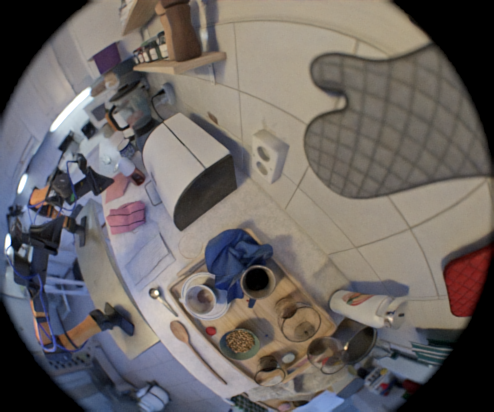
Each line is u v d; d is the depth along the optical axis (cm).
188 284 37.8
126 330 35.7
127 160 44.0
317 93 14.4
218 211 48.4
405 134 6.3
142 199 52.2
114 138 75.2
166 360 83.9
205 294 36.5
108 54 22.2
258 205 48.5
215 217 47.7
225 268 36.6
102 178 37.0
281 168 33.1
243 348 28.2
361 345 26.5
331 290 36.1
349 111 10.5
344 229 27.5
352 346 29.8
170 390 62.2
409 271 13.7
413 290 12.7
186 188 33.5
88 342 59.3
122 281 47.7
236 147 46.0
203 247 44.1
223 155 35.3
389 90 5.1
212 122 46.8
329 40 6.9
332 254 37.7
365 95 7.5
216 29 14.0
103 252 50.8
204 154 35.9
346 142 13.2
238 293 37.1
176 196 35.7
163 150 39.9
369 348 22.0
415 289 12.1
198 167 34.8
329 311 33.3
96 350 60.5
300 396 23.1
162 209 49.9
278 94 19.7
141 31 24.5
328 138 15.0
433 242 8.0
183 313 33.5
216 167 35.0
